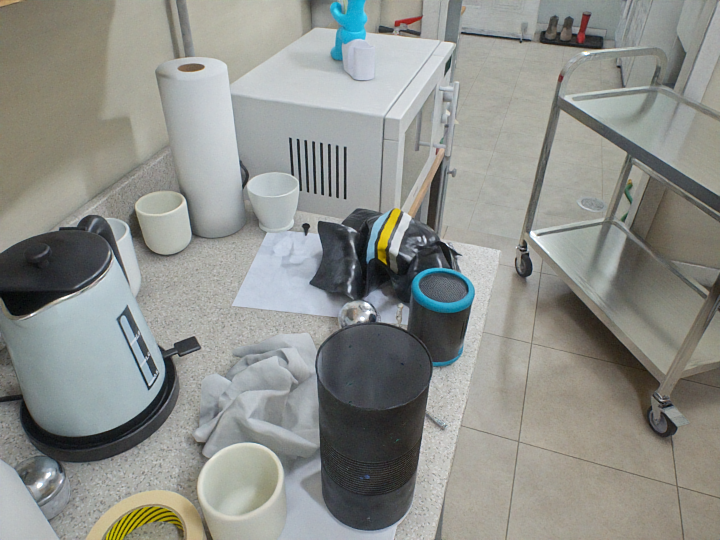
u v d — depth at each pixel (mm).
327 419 483
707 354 1755
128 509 557
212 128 866
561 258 2146
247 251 954
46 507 559
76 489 606
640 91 1990
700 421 1796
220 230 976
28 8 717
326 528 570
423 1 2053
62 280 540
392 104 1031
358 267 829
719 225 2188
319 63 1202
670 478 1635
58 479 565
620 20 4785
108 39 857
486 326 2133
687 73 1937
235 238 984
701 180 1457
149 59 954
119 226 817
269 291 870
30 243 585
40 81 757
